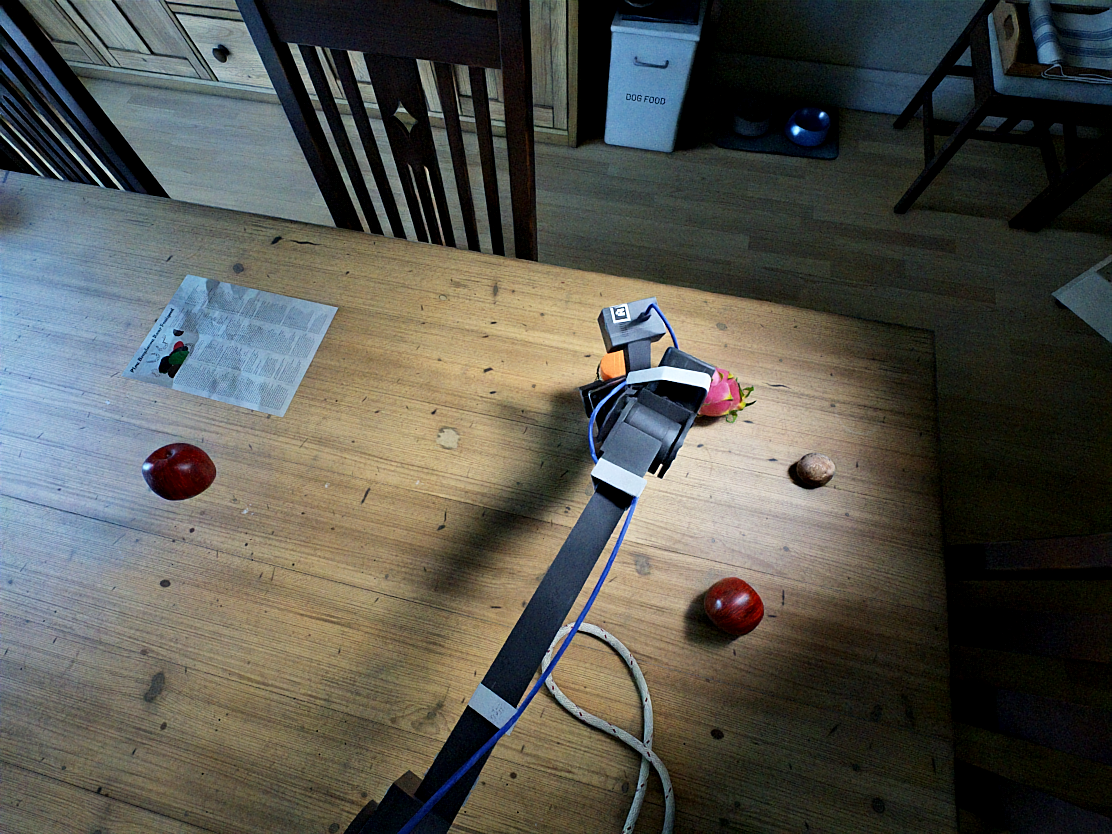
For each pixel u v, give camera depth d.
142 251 0.870
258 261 0.854
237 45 1.911
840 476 0.683
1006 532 1.379
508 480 0.695
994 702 0.596
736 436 0.709
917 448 0.694
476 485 0.694
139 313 0.821
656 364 0.756
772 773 0.559
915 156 1.909
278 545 0.671
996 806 0.556
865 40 1.804
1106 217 1.772
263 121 2.096
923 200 1.827
